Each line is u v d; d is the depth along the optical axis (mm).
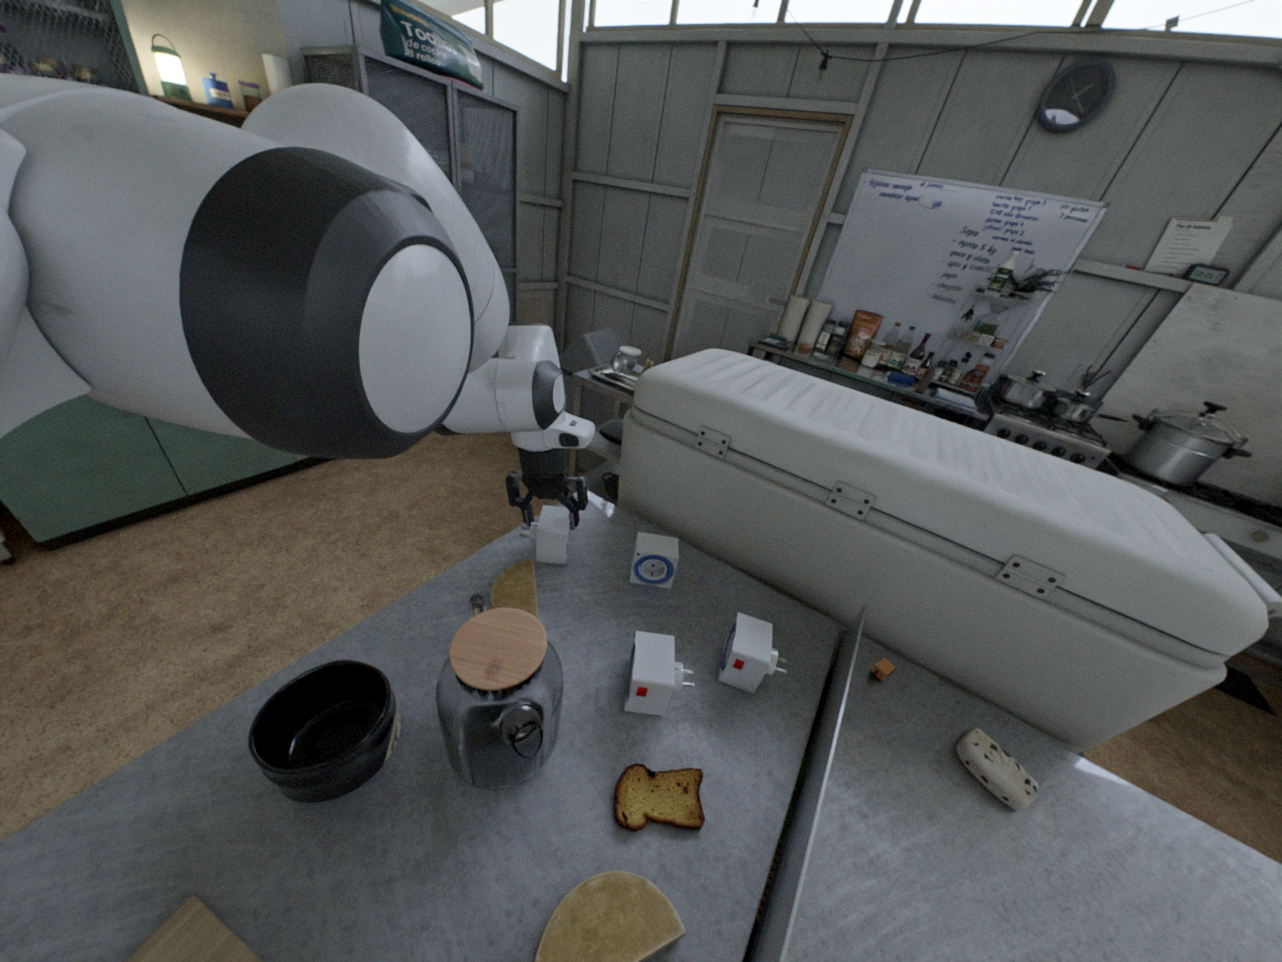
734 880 417
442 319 145
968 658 664
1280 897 475
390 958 335
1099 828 514
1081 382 2262
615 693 562
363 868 377
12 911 312
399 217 127
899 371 2638
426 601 631
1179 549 542
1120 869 478
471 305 177
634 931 354
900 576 668
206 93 1608
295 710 441
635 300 3493
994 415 2091
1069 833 504
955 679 693
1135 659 536
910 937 401
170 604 1471
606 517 878
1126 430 2195
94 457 1512
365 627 578
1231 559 606
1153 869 483
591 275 3681
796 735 555
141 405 131
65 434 1427
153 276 104
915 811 499
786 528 746
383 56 1732
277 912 344
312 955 328
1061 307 2188
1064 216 2010
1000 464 682
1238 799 1528
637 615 678
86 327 109
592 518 868
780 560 785
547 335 569
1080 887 457
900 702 623
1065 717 619
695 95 2703
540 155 3164
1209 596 489
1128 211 1928
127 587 1493
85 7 1343
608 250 3495
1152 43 1669
